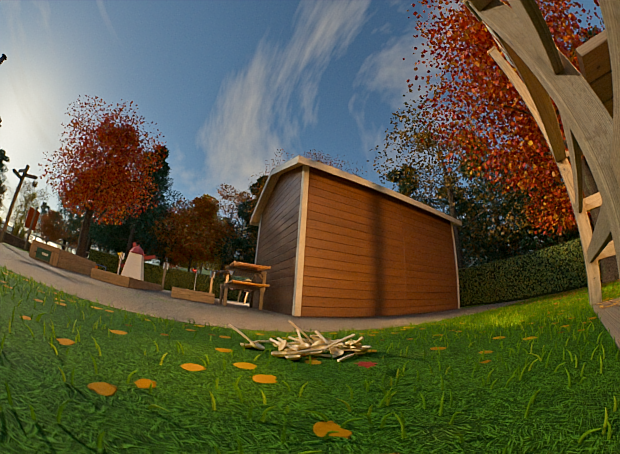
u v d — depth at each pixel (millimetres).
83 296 806
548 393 138
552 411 99
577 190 569
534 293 3738
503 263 4826
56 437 56
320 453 152
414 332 1121
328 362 546
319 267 3201
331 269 3277
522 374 220
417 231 4455
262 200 5468
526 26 201
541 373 204
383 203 4193
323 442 173
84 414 107
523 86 1089
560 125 2660
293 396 306
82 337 308
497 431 121
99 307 699
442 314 2746
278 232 4192
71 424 82
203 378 327
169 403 206
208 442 148
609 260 1538
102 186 6482
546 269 3573
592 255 507
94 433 90
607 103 233
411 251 4188
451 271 4716
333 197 3680
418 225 4530
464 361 422
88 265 3775
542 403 125
